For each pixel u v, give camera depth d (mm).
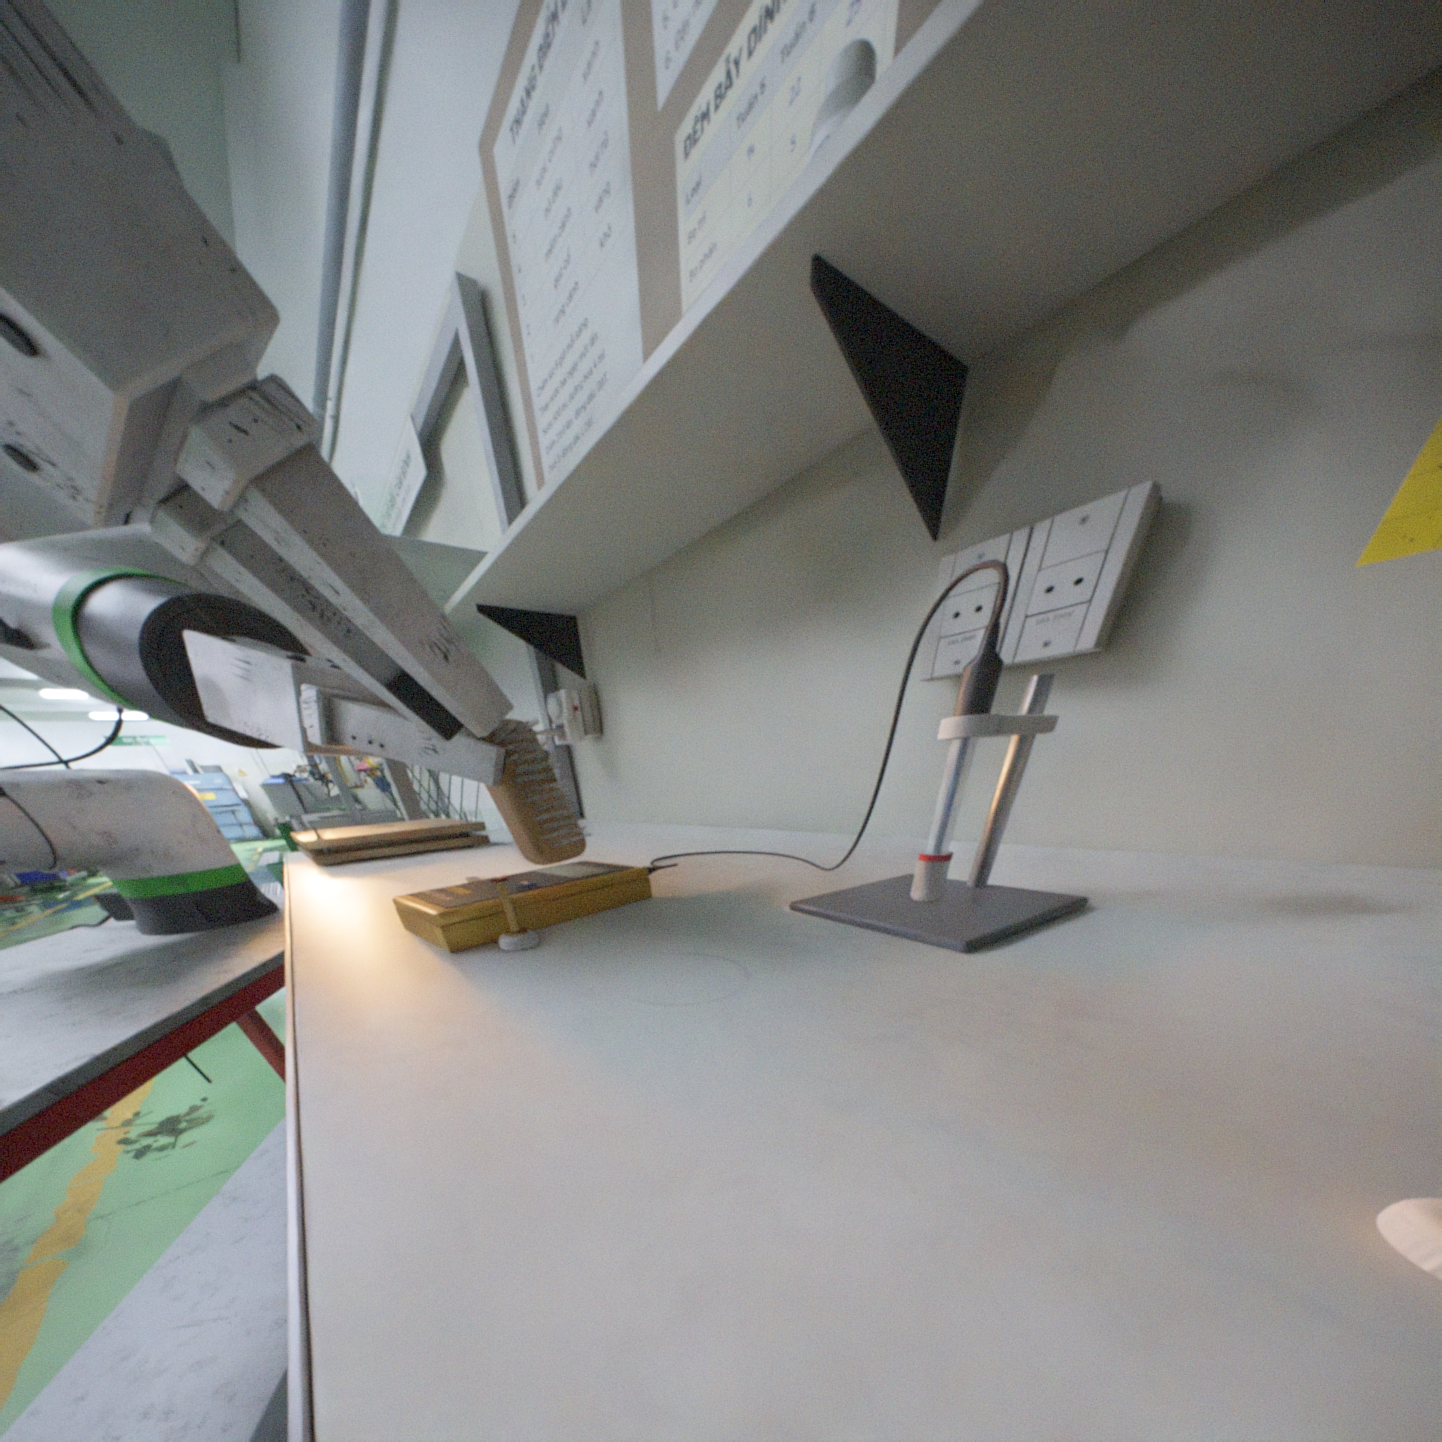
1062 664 427
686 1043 175
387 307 984
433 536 1246
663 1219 107
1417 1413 69
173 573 302
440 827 754
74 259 89
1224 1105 128
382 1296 94
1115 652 400
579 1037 184
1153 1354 77
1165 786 410
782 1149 124
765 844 620
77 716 8166
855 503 497
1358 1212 98
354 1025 207
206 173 1275
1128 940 240
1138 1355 77
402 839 759
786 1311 87
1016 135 246
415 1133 139
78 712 7383
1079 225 291
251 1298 583
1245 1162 111
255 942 552
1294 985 187
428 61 669
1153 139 252
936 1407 73
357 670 186
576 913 341
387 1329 88
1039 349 364
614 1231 104
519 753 234
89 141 87
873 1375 77
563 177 574
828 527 526
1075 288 331
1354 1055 144
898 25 343
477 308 768
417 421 1009
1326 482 300
